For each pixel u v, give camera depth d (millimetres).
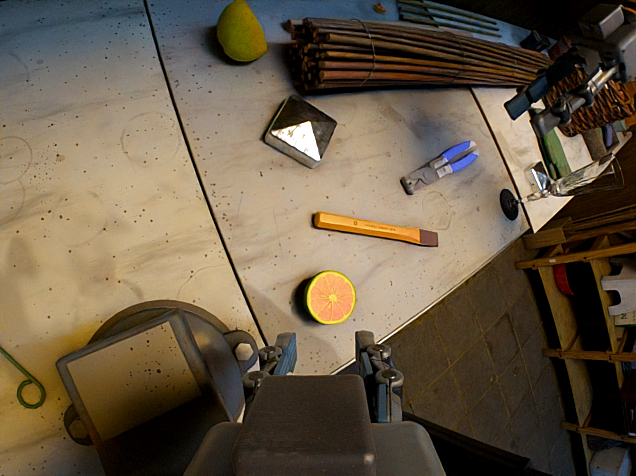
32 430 193
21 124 238
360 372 175
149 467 151
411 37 393
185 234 299
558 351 1966
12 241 220
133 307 261
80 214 255
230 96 349
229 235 315
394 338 1489
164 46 322
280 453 55
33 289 222
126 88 297
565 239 1929
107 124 281
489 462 546
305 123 352
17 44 244
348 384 82
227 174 328
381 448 79
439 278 438
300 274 342
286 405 72
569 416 2155
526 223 590
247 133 349
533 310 2123
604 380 2143
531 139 683
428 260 435
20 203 229
